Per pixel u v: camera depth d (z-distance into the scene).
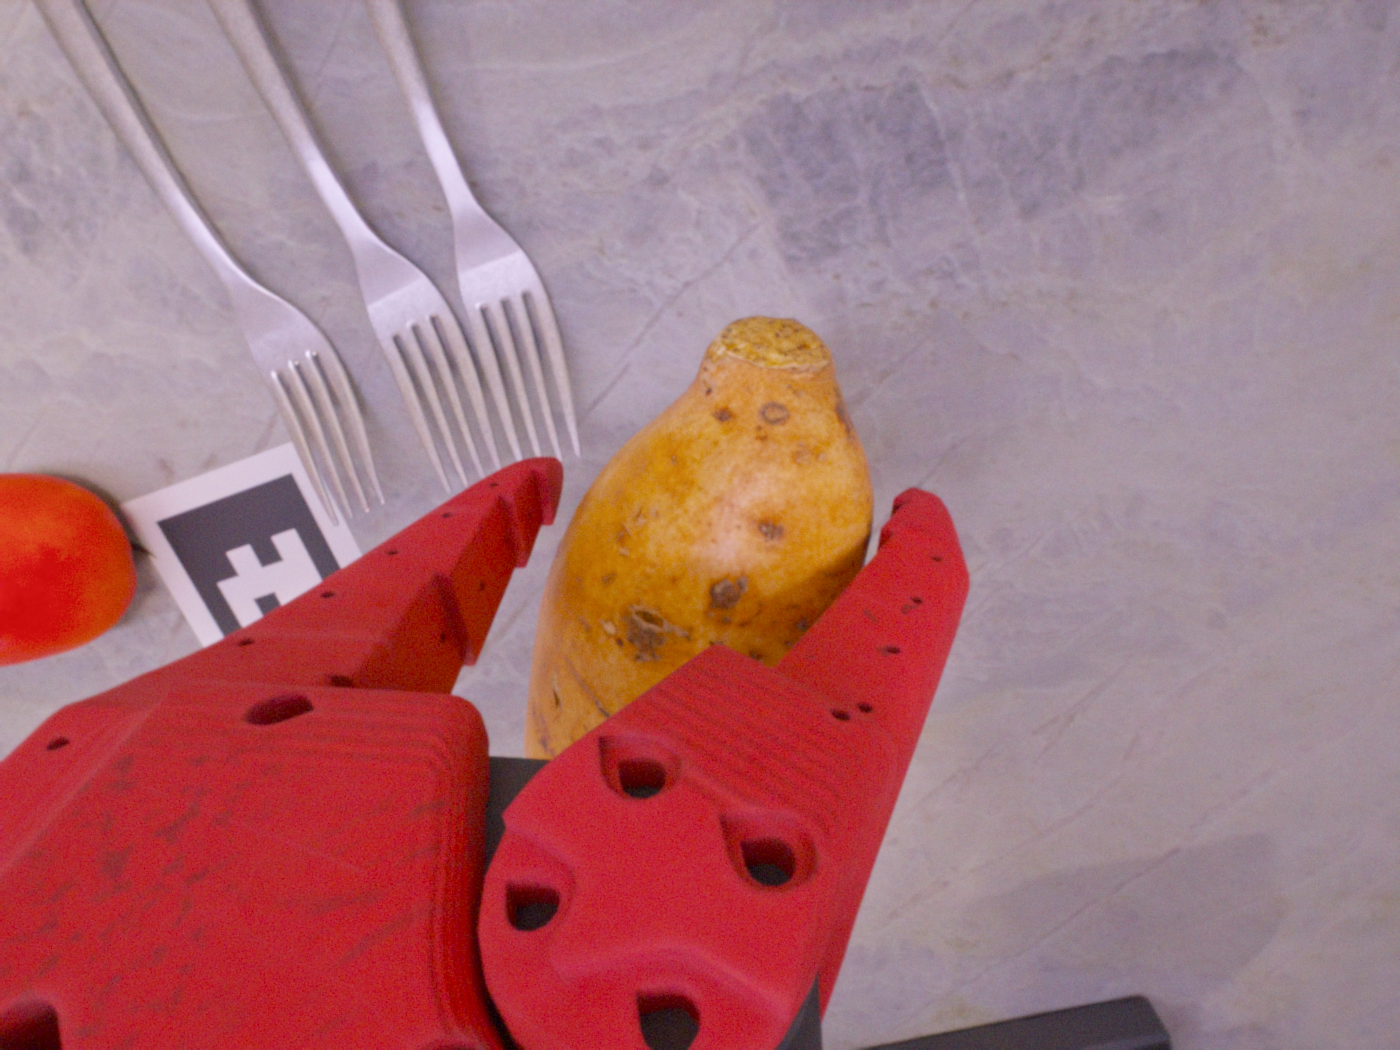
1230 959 0.244
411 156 0.181
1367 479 0.194
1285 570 0.203
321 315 0.193
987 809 0.230
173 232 0.188
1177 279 0.182
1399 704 0.213
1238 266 0.180
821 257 0.184
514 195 0.182
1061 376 0.190
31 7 0.174
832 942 0.065
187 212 0.177
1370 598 0.204
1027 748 0.223
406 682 0.077
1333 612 0.206
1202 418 0.191
